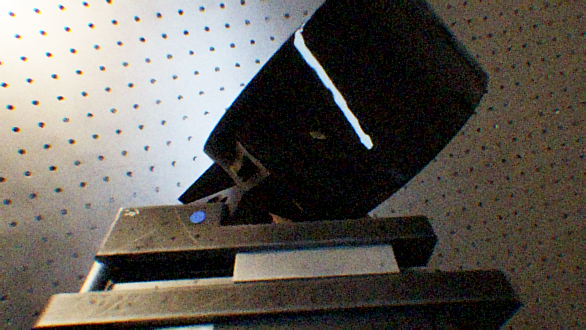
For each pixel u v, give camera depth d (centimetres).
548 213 44.5
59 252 34.7
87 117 35.5
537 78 44.9
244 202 12.2
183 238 8.1
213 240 8.0
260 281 7.4
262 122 8.6
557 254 45.1
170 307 6.7
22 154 34.7
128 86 36.3
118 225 8.5
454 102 8.5
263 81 8.1
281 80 8.0
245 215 12.0
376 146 8.2
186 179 37.0
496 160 43.5
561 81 45.5
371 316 6.8
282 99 8.2
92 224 35.2
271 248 7.9
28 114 34.6
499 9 44.2
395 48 8.1
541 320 43.8
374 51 8.0
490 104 43.6
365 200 8.7
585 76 46.1
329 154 8.4
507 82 44.1
